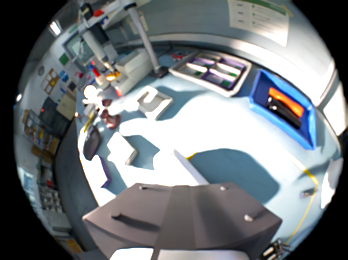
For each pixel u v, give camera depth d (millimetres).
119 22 464
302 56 98
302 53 90
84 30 123
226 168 185
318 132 117
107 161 254
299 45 80
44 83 913
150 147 244
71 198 968
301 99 166
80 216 774
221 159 196
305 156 123
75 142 1595
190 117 256
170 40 467
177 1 217
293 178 119
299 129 156
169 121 265
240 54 306
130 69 330
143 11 324
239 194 55
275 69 235
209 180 183
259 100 228
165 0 225
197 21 284
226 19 210
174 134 245
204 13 231
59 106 1574
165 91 321
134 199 52
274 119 178
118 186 213
